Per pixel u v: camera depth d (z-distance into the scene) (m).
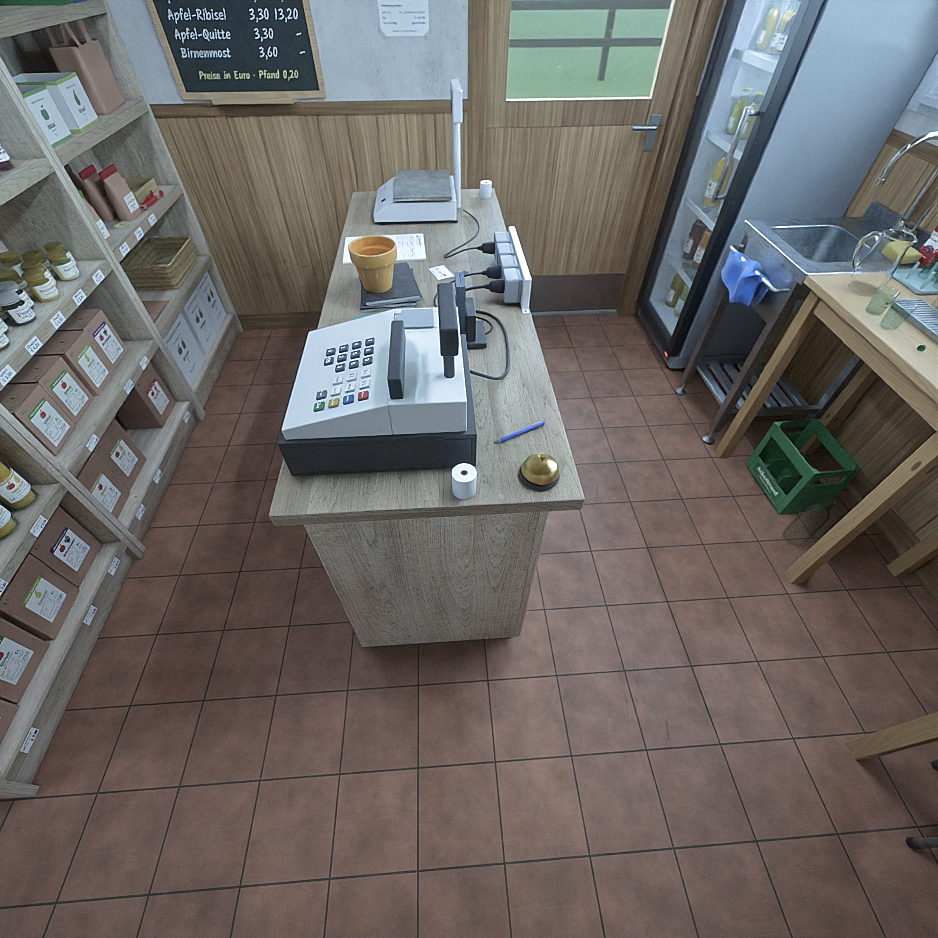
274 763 1.433
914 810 1.356
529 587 1.318
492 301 1.474
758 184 1.965
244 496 2.114
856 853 1.292
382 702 1.546
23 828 1.328
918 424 1.817
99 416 1.735
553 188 2.553
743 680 1.592
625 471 2.213
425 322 1.043
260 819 1.342
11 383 1.556
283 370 2.727
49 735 1.467
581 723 1.505
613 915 1.210
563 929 1.193
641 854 1.291
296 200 2.459
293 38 1.980
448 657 1.643
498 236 1.584
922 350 1.327
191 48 1.983
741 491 2.134
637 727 1.498
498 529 1.078
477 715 1.521
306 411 0.920
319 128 2.235
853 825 1.333
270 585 1.825
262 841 1.309
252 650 1.659
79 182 1.995
